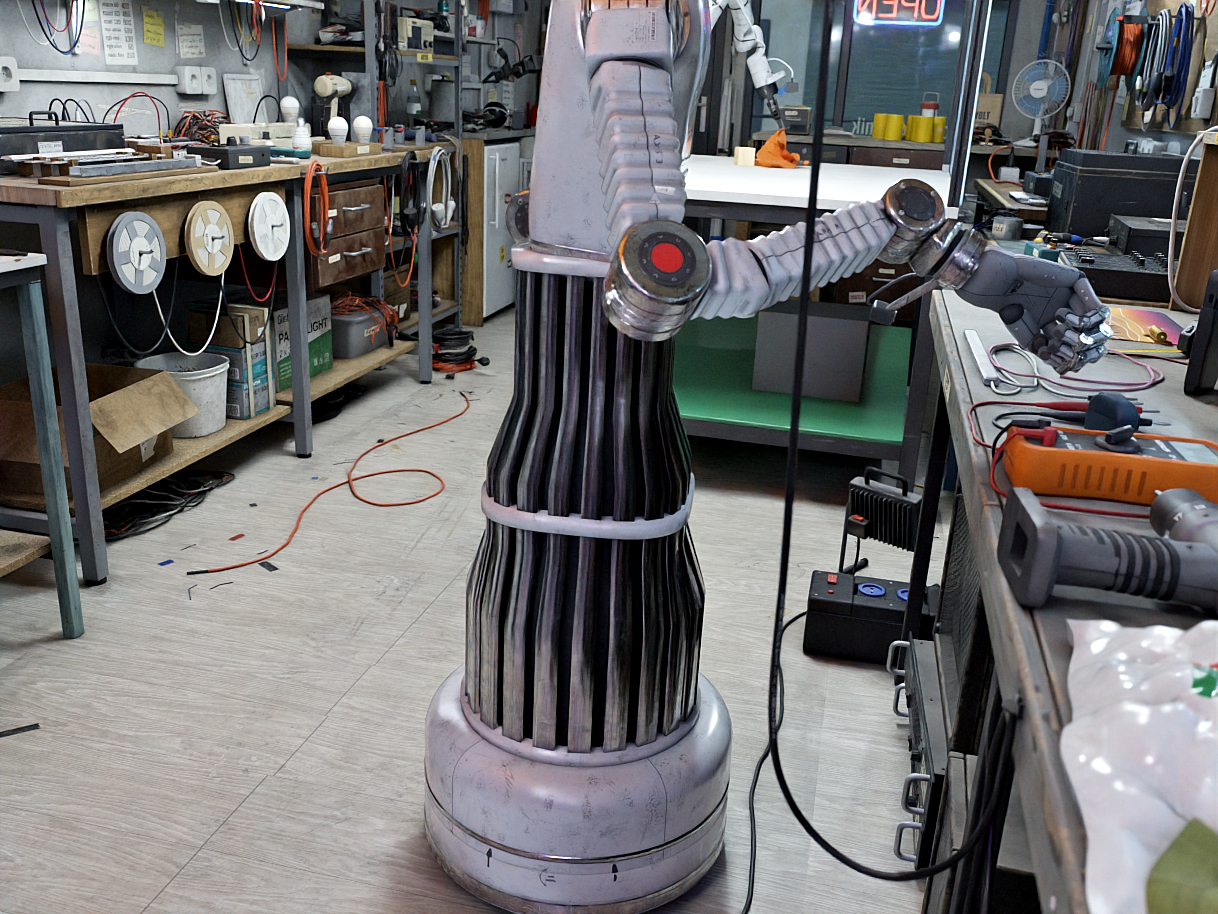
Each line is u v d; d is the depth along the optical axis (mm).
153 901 1533
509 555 1453
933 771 1604
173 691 2050
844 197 2898
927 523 2082
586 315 1374
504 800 1456
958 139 2716
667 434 1421
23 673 2084
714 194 2917
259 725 1957
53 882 1558
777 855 1690
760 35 3878
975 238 1110
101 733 1910
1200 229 1840
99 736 1902
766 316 3354
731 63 6798
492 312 5339
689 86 1259
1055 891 505
